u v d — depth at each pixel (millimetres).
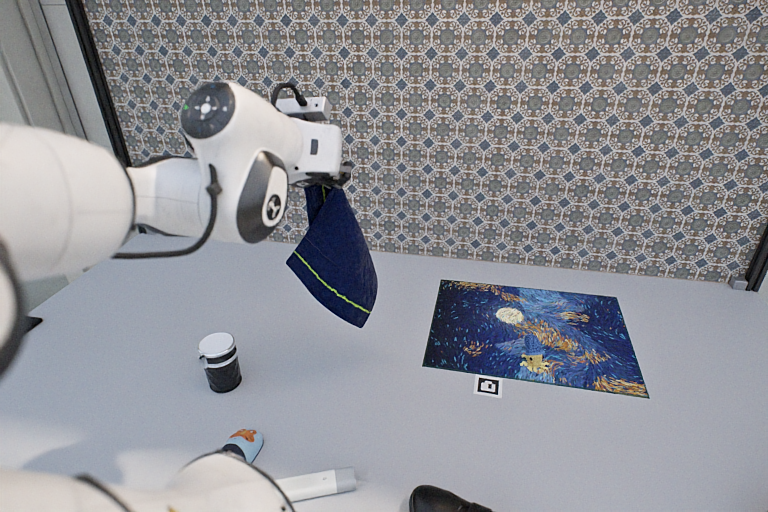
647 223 1319
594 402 1001
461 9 1161
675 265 1361
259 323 1253
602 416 970
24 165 307
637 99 1175
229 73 1369
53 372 1118
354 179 1447
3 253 236
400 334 1201
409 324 1234
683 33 1090
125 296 1374
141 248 1614
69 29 1600
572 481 850
